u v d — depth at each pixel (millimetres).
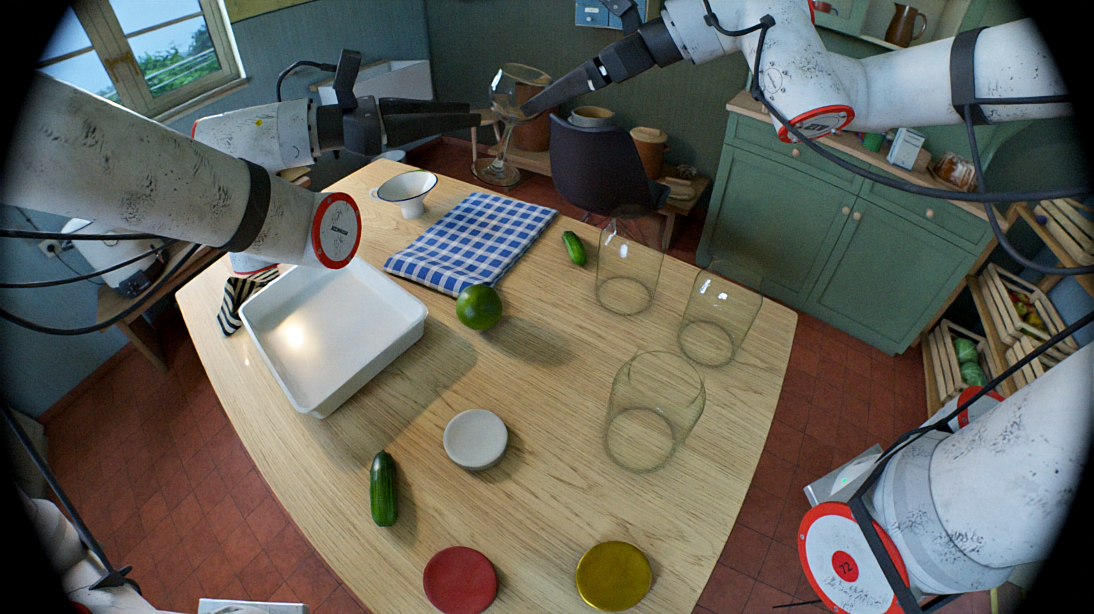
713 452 449
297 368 542
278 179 280
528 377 541
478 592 328
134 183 142
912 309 1226
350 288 673
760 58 267
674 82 1773
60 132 95
